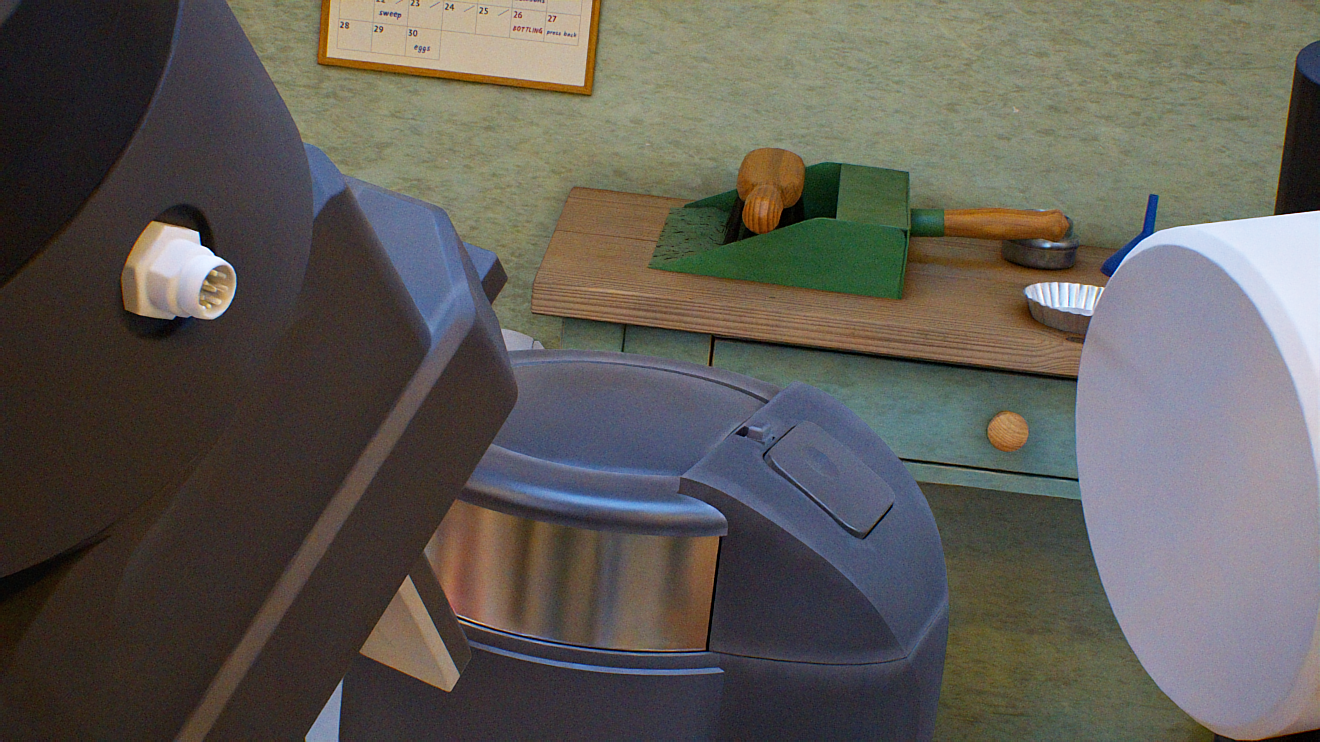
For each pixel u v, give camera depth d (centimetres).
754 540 76.3
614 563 75.9
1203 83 237.8
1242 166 239.8
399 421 35.9
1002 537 251.0
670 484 76.9
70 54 25.3
